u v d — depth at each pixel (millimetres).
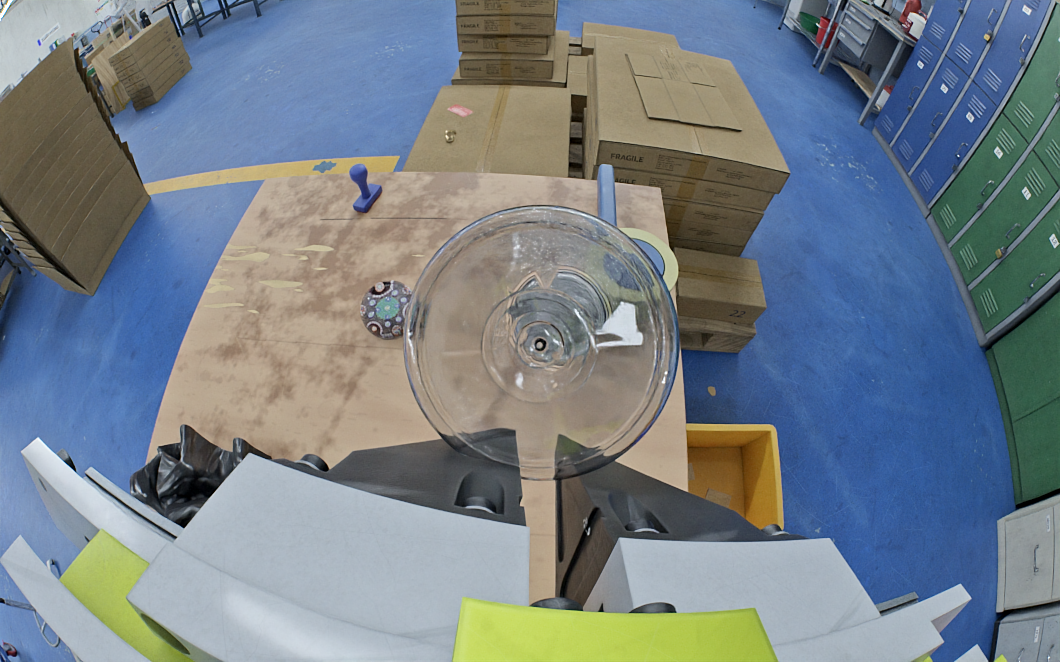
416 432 426
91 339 1204
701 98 1111
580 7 2891
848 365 1323
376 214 578
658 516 68
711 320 1222
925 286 1560
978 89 1147
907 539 980
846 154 2050
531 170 1269
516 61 1659
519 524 55
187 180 1733
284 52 2543
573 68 1780
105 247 1370
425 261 537
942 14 1203
